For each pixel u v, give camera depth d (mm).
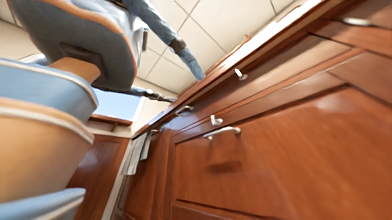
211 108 409
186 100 520
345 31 210
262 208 192
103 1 386
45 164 171
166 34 497
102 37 345
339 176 149
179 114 562
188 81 1716
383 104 149
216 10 969
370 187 131
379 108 150
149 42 1172
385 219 117
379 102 152
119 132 1008
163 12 959
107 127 970
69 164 231
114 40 357
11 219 107
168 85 1768
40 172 165
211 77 425
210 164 311
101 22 326
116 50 380
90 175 736
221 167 282
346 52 196
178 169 404
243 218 208
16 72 213
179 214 313
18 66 220
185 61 577
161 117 665
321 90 199
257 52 334
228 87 389
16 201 141
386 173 127
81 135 241
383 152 134
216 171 288
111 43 360
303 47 255
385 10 182
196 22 1050
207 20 1030
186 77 1641
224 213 235
